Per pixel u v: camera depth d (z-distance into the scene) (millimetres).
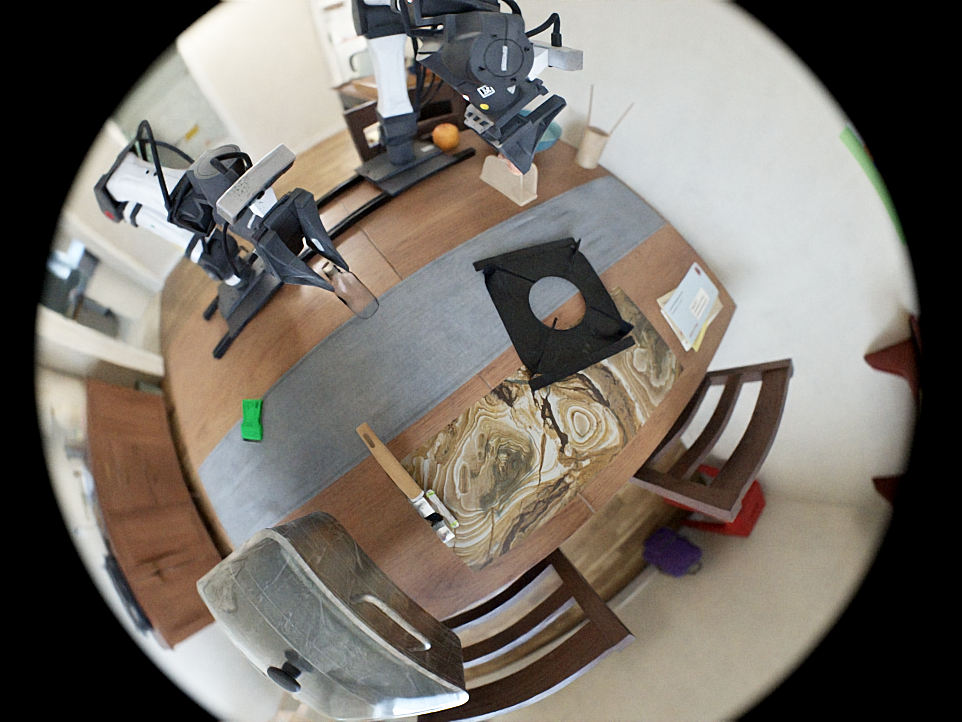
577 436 375
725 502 223
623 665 435
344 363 390
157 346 1104
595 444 372
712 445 359
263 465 338
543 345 407
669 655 344
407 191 490
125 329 1117
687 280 454
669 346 420
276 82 797
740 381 395
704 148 314
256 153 1290
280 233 202
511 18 61
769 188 231
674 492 328
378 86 258
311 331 403
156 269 1119
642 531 980
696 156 350
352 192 491
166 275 1279
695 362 415
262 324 403
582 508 347
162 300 1217
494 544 330
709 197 402
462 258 444
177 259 1312
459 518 340
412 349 400
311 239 254
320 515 225
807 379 339
